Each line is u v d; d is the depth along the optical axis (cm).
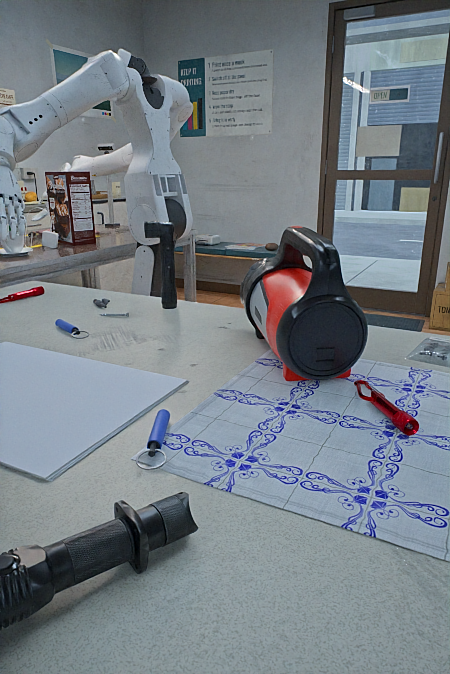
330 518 33.7
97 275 319.0
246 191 398.0
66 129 344.6
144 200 169.9
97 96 121.6
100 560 27.4
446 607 26.9
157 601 27.4
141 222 173.3
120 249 197.9
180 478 38.4
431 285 352.7
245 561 30.2
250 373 57.9
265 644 24.9
